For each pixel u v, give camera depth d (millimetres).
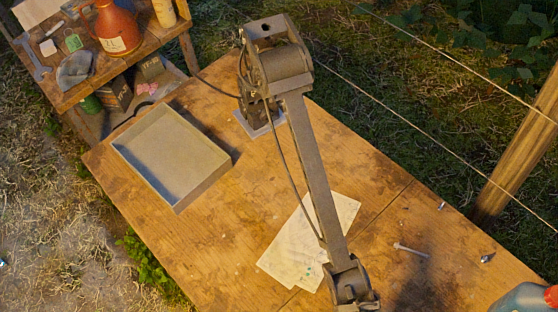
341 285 723
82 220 2084
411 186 1068
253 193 1101
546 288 698
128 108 1834
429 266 954
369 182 1086
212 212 1083
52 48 1489
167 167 1166
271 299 951
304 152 697
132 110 1825
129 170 1177
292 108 687
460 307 895
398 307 912
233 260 1009
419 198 1048
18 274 1951
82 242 2017
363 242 1002
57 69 1401
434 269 948
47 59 1486
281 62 658
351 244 1003
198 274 998
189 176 1144
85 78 1391
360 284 725
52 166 2288
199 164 1161
